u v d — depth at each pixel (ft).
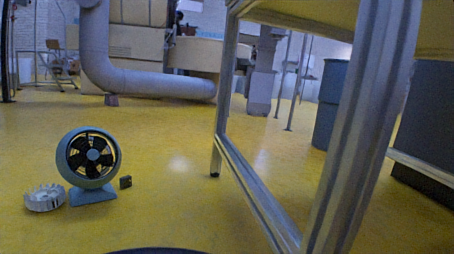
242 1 2.368
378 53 0.721
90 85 10.903
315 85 23.100
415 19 0.693
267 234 1.530
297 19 3.188
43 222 2.215
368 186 0.894
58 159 2.320
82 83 10.803
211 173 3.792
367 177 0.880
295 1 2.540
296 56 35.186
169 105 10.446
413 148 4.165
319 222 1.036
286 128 8.236
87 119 6.397
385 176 4.815
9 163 3.288
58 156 2.319
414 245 2.559
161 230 2.393
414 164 3.572
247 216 2.827
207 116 8.956
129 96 11.468
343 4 2.348
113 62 10.776
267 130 7.799
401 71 0.749
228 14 3.013
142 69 11.155
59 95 10.044
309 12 2.863
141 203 2.816
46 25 21.226
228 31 3.082
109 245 2.086
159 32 10.595
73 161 2.432
